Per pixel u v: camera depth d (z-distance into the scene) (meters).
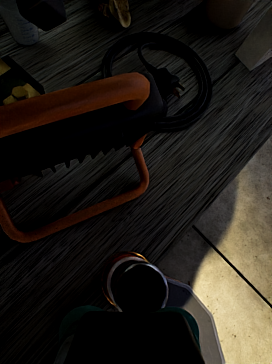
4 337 0.254
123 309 0.148
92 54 0.381
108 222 0.309
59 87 0.352
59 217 0.300
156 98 0.177
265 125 0.406
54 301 0.271
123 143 0.227
